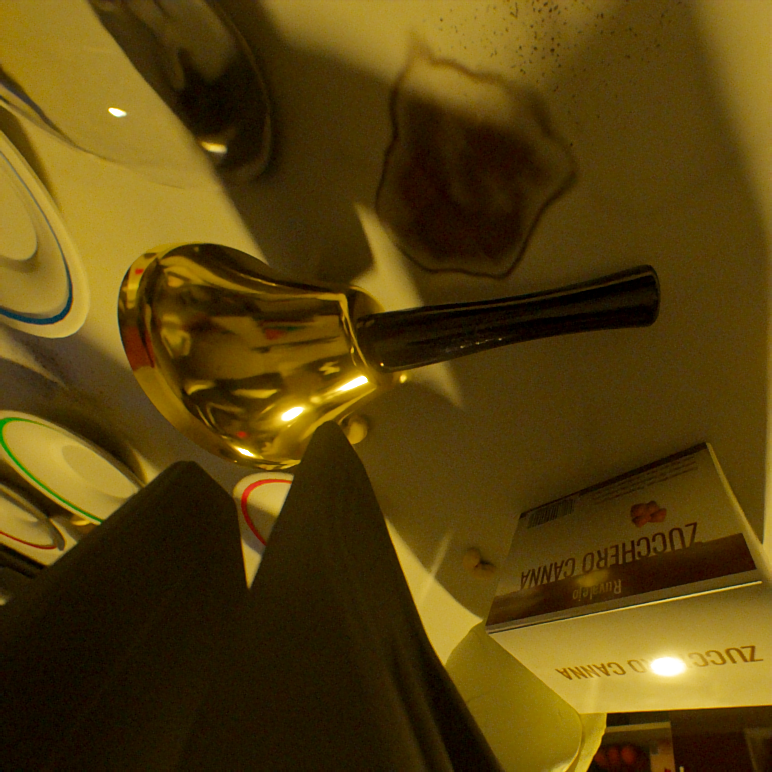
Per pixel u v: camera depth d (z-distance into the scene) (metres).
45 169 0.141
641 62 0.094
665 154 0.103
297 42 0.105
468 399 0.164
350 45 0.103
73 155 0.135
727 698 0.135
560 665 0.146
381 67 0.104
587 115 0.102
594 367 0.144
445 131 0.110
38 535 0.323
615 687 0.148
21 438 0.234
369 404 0.177
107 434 0.233
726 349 0.130
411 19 0.097
